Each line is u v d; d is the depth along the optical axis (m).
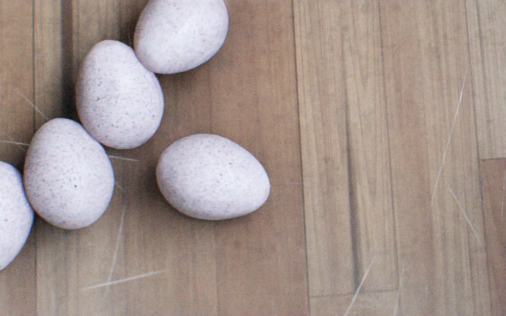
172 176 0.770
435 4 0.854
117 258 0.816
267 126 0.835
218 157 0.774
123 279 0.813
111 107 0.779
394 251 0.818
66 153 0.774
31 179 0.773
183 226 0.821
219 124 0.835
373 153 0.832
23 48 0.846
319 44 0.847
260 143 0.833
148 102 0.792
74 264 0.815
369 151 0.832
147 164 0.829
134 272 0.814
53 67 0.843
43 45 0.846
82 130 0.795
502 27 0.851
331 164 0.830
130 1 0.853
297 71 0.843
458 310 0.810
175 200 0.776
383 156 0.831
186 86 0.841
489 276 0.815
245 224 0.821
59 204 0.770
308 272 0.815
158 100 0.802
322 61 0.845
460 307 0.810
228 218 0.792
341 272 0.815
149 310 0.809
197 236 0.819
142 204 0.824
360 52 0.846
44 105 0.838
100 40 0.847
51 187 0.767
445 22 0.851
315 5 0.853
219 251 0.817
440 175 0.829
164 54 0.787
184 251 0.817
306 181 0.827
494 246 0.819
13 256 0.790
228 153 0.779
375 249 0.818
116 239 0.819
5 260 0.783
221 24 0.812
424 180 0.828
